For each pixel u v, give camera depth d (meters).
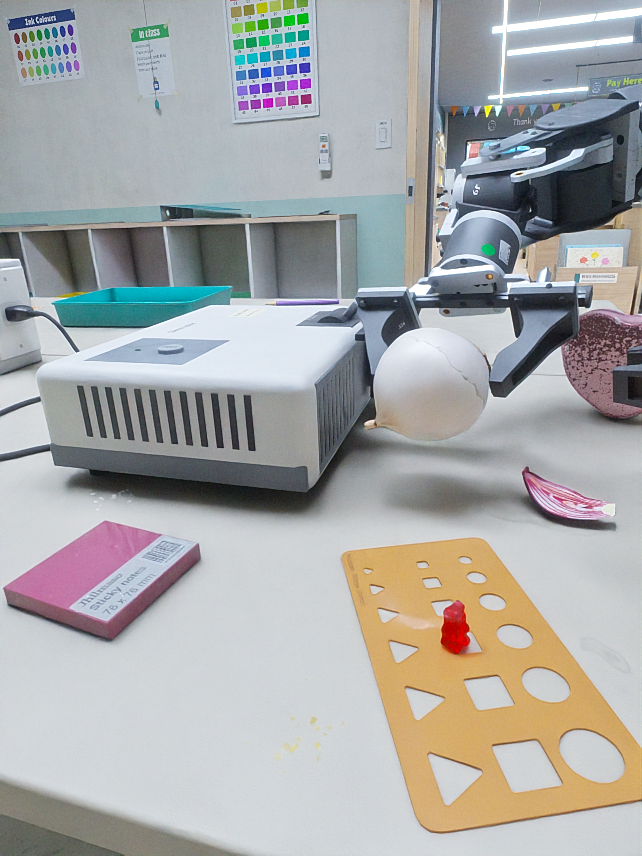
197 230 2.970
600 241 4.390
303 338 0.460
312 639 0.272
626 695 0.234
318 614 0.289
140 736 0.225
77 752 0.219
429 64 2.344
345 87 2.548
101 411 0.404
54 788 0.206
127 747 0.220
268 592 0.307
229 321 0.548
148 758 0.215
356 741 0.219
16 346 0.782
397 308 0.430
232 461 0.387
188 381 0.376
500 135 12.942
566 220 0.488
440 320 1.021
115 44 2.771
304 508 0.393
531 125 12.697
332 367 0.403
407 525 0.366
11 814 0.218
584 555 0.328
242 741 0.221
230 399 0.369
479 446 0.482
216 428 0.380
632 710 0.227
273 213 2.853
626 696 0.234
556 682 0.242
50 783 0.207
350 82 2.535
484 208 0.450
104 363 0.407
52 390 0.410
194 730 0.226
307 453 0.372
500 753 0.212
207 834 0.188
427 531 0.359
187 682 0.250
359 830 0.187
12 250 3.375
